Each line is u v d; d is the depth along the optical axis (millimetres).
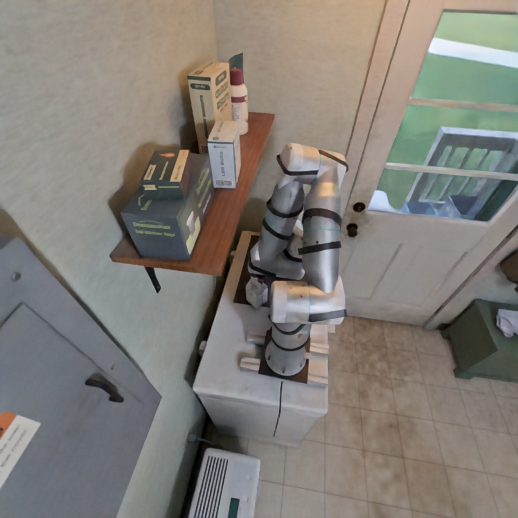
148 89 608
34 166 370
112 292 573
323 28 915
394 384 1836
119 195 555
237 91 843
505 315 1586
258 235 1561
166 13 641
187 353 1109
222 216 638
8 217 345
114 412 457
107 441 448
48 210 399
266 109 1130
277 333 823
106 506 478
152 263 540
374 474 1506
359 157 1201
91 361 384
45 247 402
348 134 1154
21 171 353
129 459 539
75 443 373
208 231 601
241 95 853
